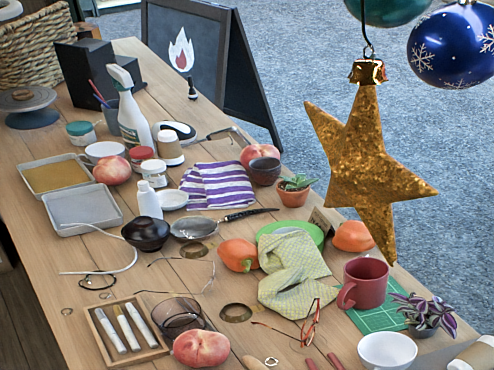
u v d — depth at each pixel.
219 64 2.881
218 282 1.409
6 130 1.986
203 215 1.601
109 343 1.280
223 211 1.609
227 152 1.822
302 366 1.218
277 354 1.244
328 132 0.245
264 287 1.331
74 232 1.551
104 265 1.473
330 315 1.317
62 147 1.890
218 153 1.821
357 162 0.231
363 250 1.427
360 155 0.229
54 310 1.368
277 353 1.246
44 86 2.155
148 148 1.724
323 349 1.248
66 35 2.155
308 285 1.376
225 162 1.707
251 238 1.521
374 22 0.449
